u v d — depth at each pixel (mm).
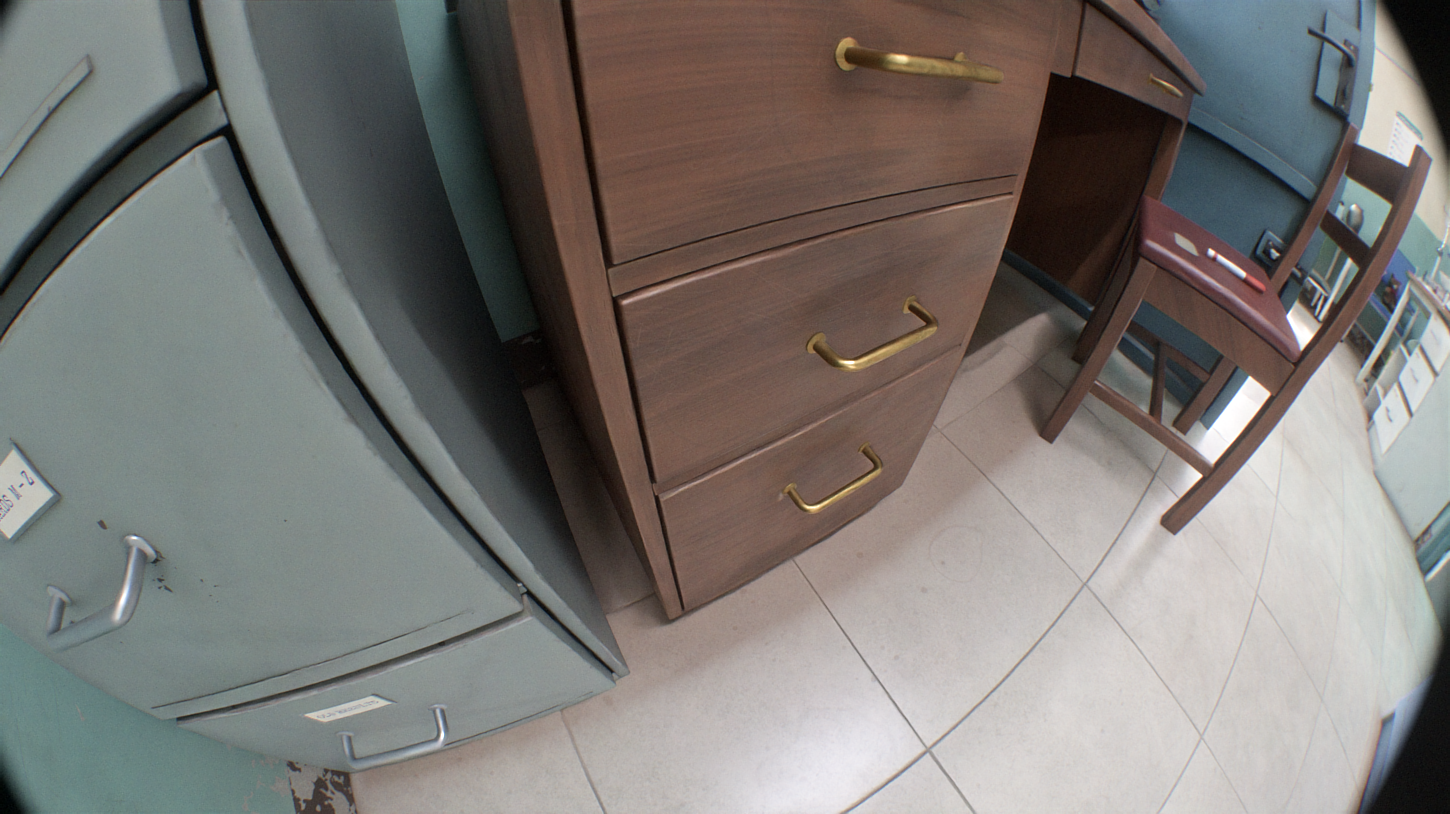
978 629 548
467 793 422
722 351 269
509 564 267
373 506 163
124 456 83
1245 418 723
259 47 68
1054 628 521
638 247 199
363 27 201
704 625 601
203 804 151
